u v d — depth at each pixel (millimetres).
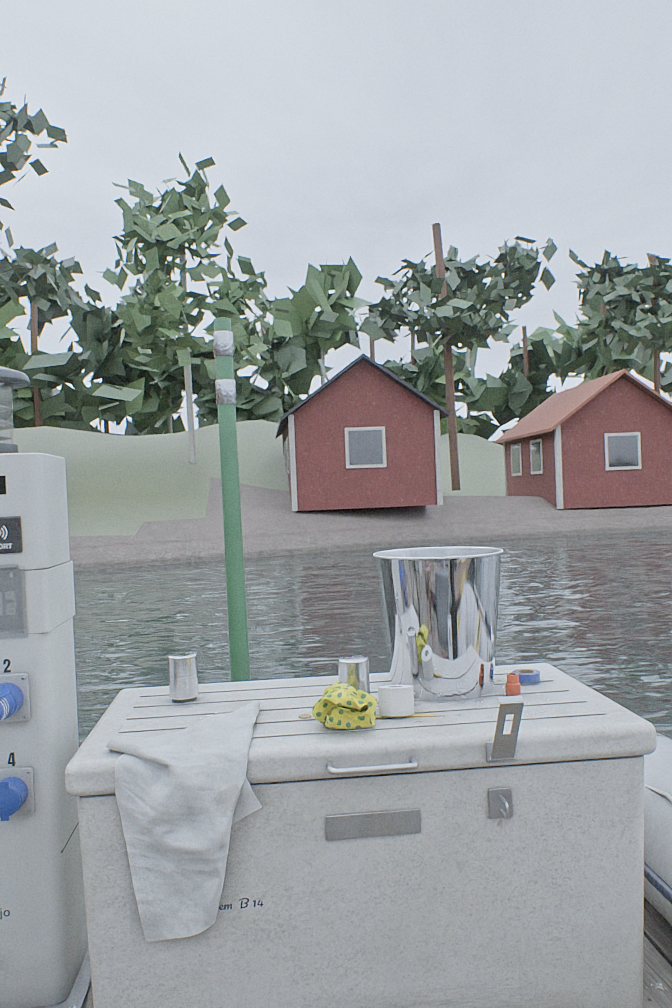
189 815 1248
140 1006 1295
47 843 1505
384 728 1375
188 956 1299
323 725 1404
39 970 1507
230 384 2916
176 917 1268
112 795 1278
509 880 1343
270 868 1305
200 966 1302
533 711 1437
